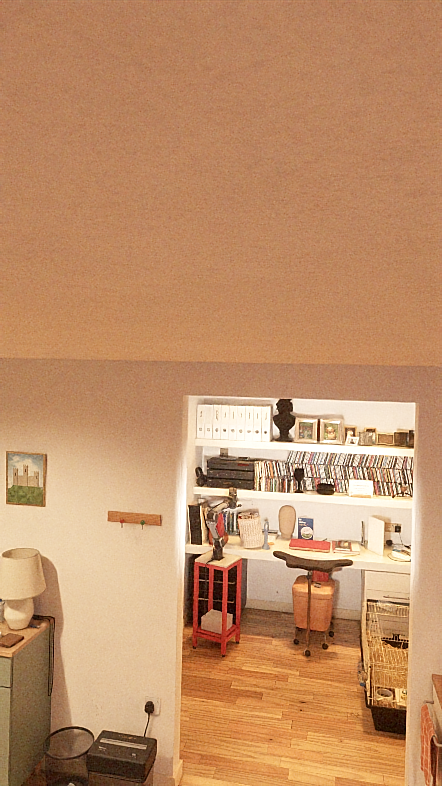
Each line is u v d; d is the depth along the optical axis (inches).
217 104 7.96
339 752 130.63
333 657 176.02
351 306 28.05
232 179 10.89
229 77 7.24
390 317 32.12
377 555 187.39
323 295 24.81
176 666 116.75
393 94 7.56
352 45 6.49
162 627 117.02
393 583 180.89
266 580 211.65
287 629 195.16
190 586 203.89
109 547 119.50
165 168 10.42
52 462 122.28
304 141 9.09
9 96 7.89
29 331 49.03
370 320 33.87
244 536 190.97
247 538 190.30
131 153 9.76
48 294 26.73
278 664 170.72
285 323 36.86
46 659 119.63
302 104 7.89
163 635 116.97
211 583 188.04
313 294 24.61
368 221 13.44
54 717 122.17
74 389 121.19
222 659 172.87
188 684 158.13
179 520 116.28
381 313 30.46
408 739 107.61
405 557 184.14
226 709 146.56
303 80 7.27
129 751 108.89
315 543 195.22
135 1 5.83
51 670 121.92
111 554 119.40
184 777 121.03
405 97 7.63
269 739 134.70
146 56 6.82
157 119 8.46
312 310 29.98
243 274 20.47
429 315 30.76
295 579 209.37
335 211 12.73
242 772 123.06
